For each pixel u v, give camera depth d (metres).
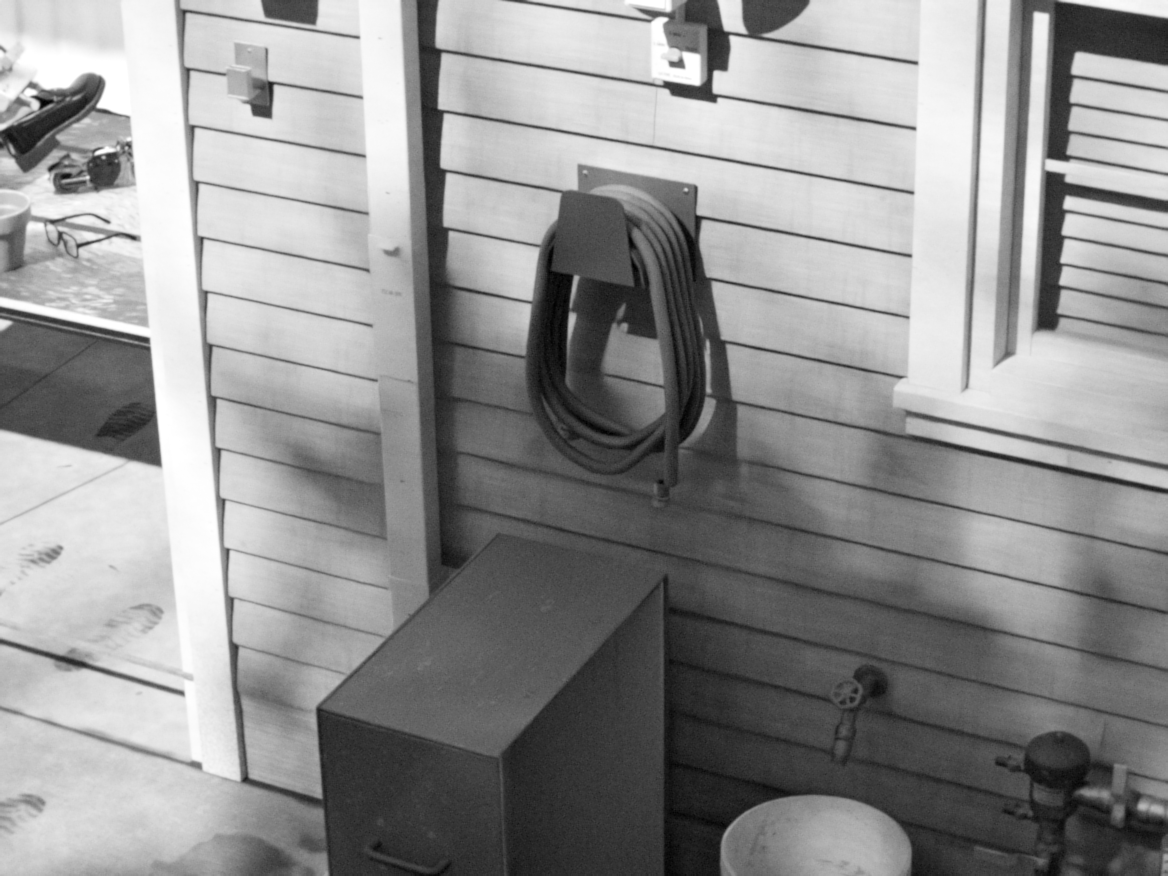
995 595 4.488
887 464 4.470
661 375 4.586
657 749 4.804
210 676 5.319
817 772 4.796
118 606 5.973
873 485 4.494
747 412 4.554
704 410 4.587
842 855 4.743
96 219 5.879
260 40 4.661
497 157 4.547
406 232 4.598
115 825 5.287
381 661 4.432
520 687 4.363
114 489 6.415
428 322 4.710
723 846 4.590
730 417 4.569
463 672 4.402
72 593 6.021
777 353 4.482
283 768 5.366
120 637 5.865
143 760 5.473
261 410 5.011
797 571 4.633
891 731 4.694
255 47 4.658
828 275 4.370
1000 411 4.293
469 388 4.771
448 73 4.524
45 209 5.930
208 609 5.245
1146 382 4.276
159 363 5.071
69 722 5.591
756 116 4.313
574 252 4.366
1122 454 4.230
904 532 4.509
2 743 5.527
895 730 4.691
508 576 4.651
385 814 4.357
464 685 4.370
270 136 4.728
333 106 4.655
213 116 4.764
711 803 4.926
